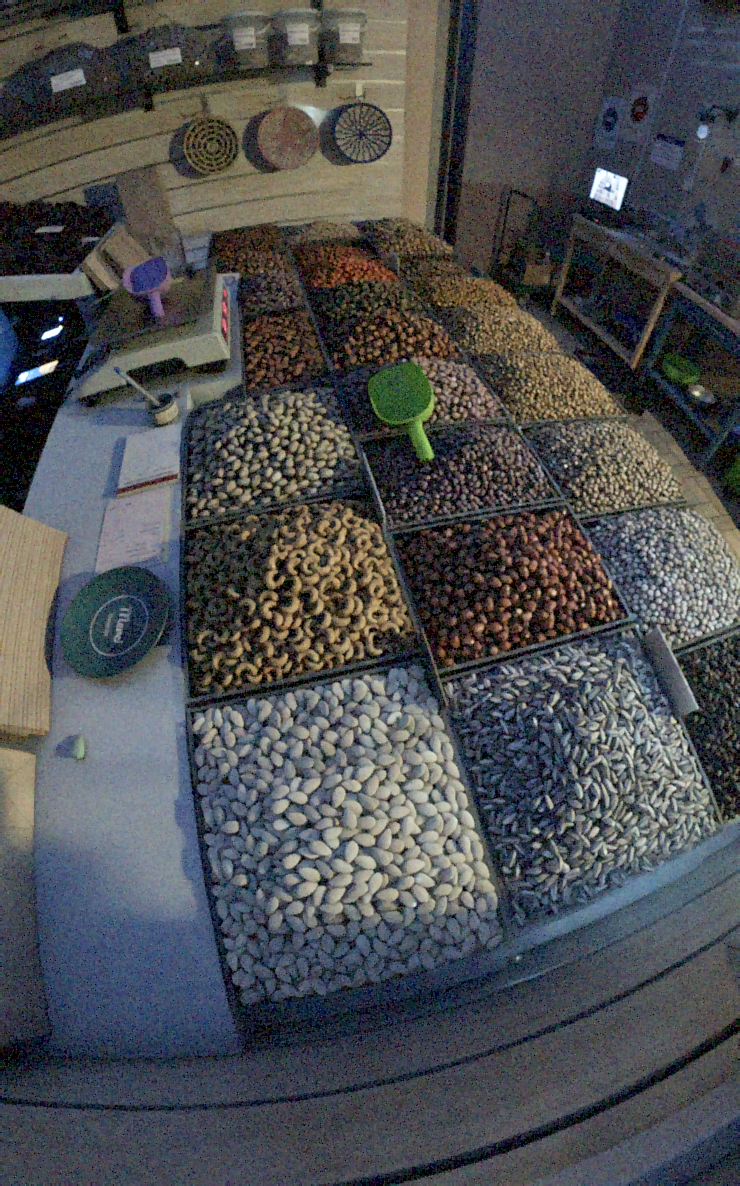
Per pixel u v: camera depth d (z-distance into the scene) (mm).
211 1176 128
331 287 1042
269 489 597
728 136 1397
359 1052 264
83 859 362
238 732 429
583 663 486
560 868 377
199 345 692
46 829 373
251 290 926
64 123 825
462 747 458
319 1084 222
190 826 387
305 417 636
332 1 724
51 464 650
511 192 2623
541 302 3334
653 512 651
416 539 596
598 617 531
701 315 1841
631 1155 91
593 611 523
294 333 856
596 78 1881
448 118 1175
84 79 664
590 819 401
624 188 1987
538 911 369
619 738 422
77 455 657
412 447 652
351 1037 294
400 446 664
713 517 2080
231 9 689
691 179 1750
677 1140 89
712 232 1566
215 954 328
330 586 490
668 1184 77
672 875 433
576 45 1678
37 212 921
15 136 791
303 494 608
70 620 481
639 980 249
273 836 364
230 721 446
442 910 341
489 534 574
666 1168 80
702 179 1697
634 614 552
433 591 550
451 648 515
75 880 350
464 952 329
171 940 331
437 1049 246
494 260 3277
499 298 1021
